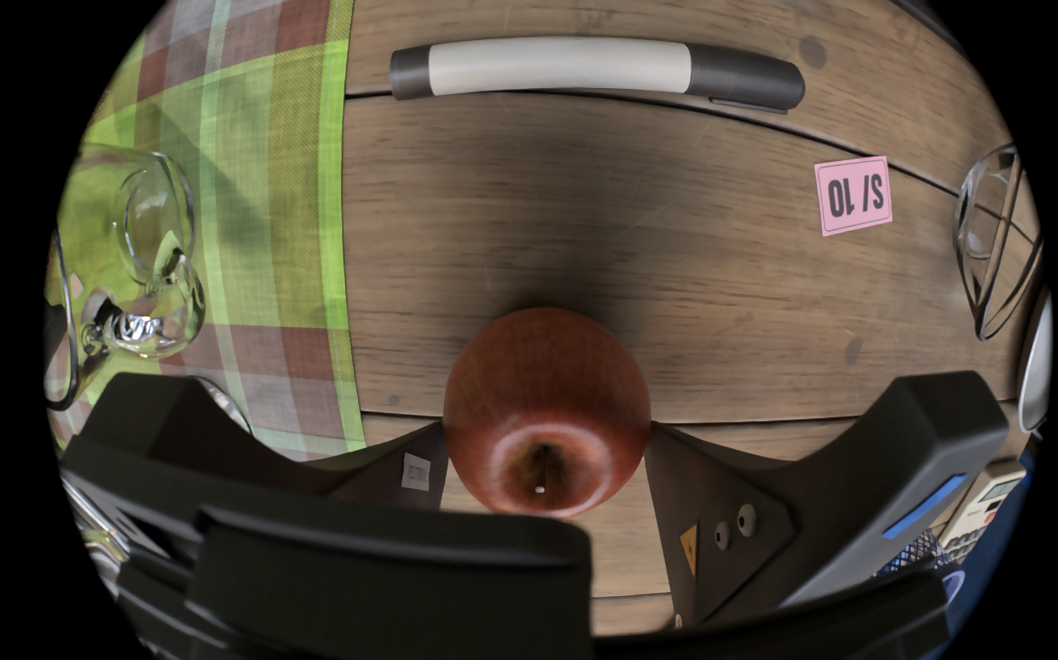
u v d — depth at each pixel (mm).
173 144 124
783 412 181
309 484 61
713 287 159
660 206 147
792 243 153
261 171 134
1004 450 219
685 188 145
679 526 108
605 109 134
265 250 146
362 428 176
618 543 207
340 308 156
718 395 176
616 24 123
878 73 124
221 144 128
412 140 136
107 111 110
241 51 114
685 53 113
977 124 126
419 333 162
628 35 124
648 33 124
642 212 148
